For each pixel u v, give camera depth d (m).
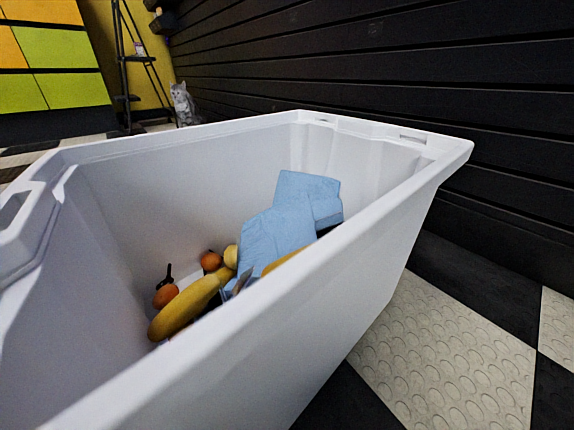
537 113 0.433
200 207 0.495
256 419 0.198
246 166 0.542
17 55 1.378
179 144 0.426
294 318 0.165
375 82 0.684
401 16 0.567
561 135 0.427
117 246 0.408
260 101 1.197
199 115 1.679
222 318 0.097
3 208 0.183
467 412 0.316
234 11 1.148
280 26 0.917
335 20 0.716
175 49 2.093
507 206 0.520
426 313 0.445
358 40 0.674
